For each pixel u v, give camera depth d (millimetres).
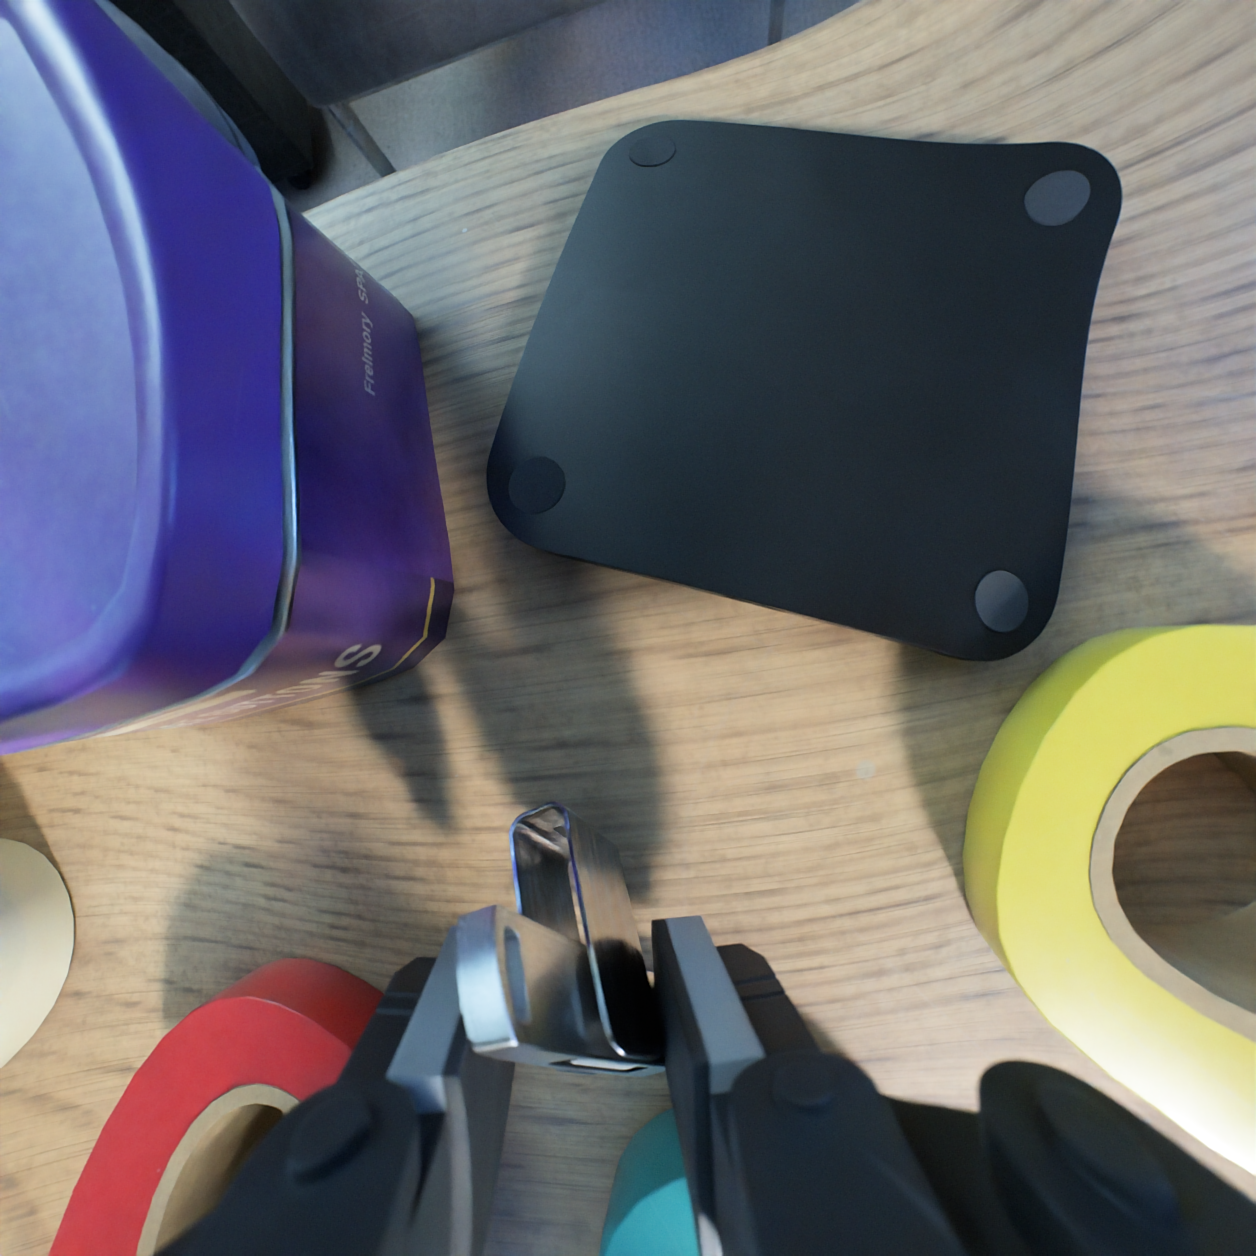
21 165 53
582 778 100
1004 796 74
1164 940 75
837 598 86
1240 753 72
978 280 83
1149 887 79
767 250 90
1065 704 69
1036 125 89
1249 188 82
